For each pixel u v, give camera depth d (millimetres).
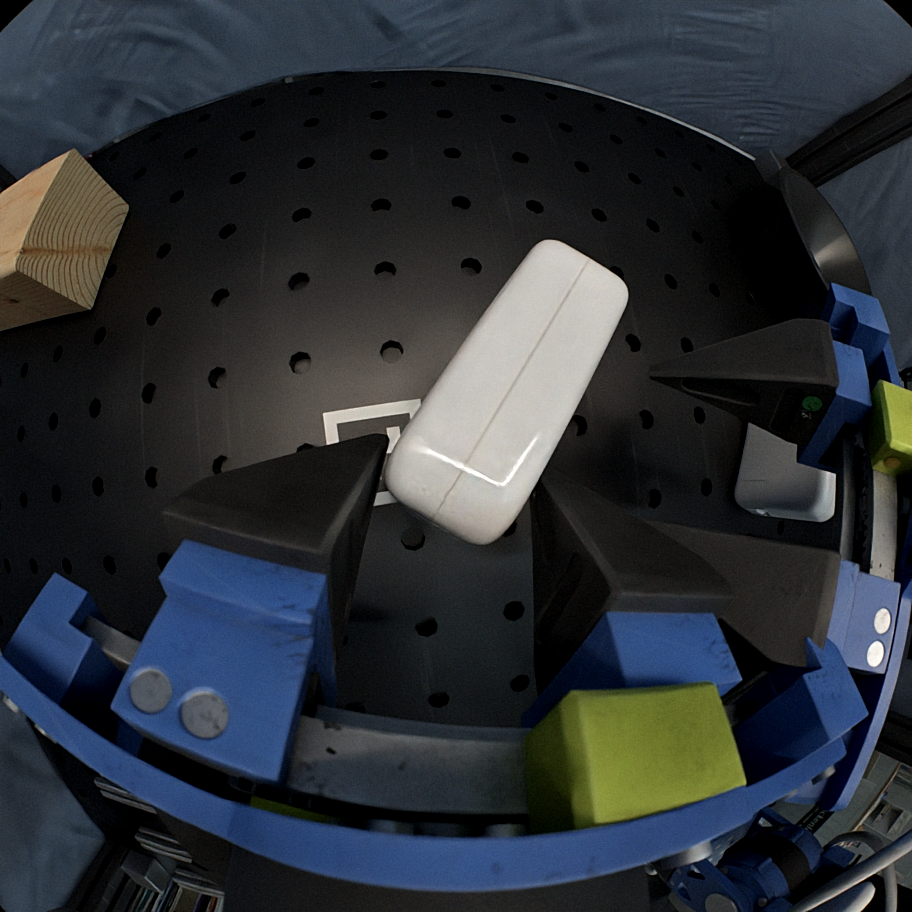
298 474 66
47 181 77
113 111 122
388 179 201
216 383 196
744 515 243
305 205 192
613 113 233
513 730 51
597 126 229
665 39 139
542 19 148
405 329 203
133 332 174
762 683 56
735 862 101
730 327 244
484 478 77
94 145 144
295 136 189
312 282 194
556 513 80
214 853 140
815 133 175
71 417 165
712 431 237
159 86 126
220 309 185
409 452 78
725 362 93
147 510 177
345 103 195
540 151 219
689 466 233
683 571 57
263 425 190
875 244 195
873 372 78
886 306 213
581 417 222
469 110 210
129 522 174
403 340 203
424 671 203
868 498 63
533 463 79
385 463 201
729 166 259
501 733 50
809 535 263
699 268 240
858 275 210
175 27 73
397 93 201
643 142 237
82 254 136
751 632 59
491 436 79
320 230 194
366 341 200
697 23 105
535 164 218
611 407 223
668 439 230
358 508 67
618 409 223
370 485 80
